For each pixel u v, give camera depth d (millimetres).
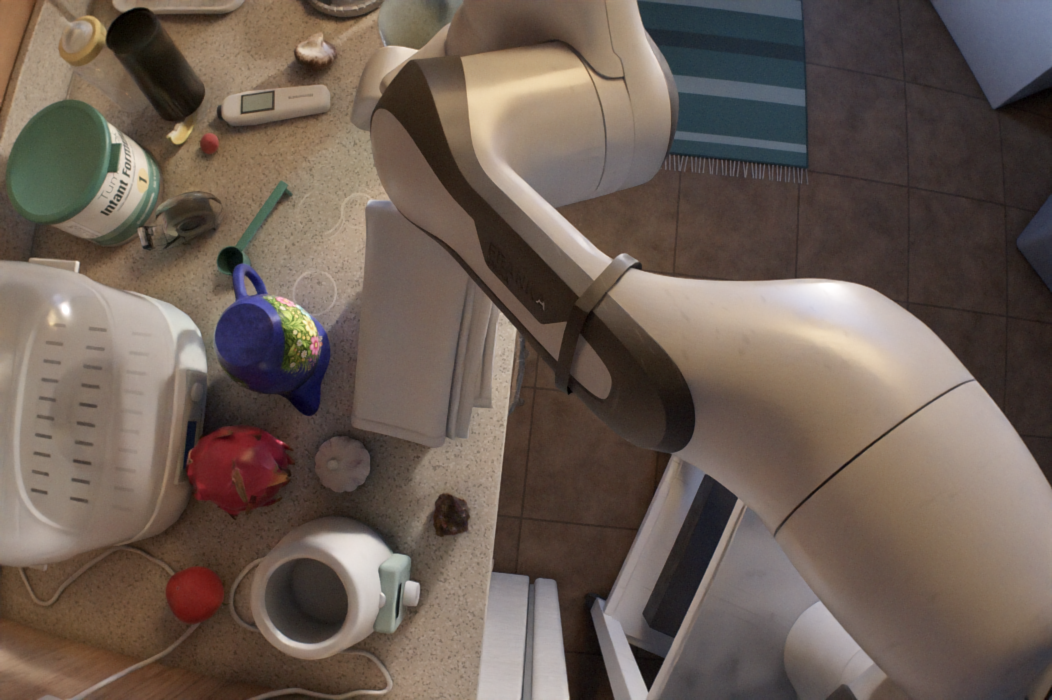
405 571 696
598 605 1498
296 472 754
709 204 1698
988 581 213
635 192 1705
